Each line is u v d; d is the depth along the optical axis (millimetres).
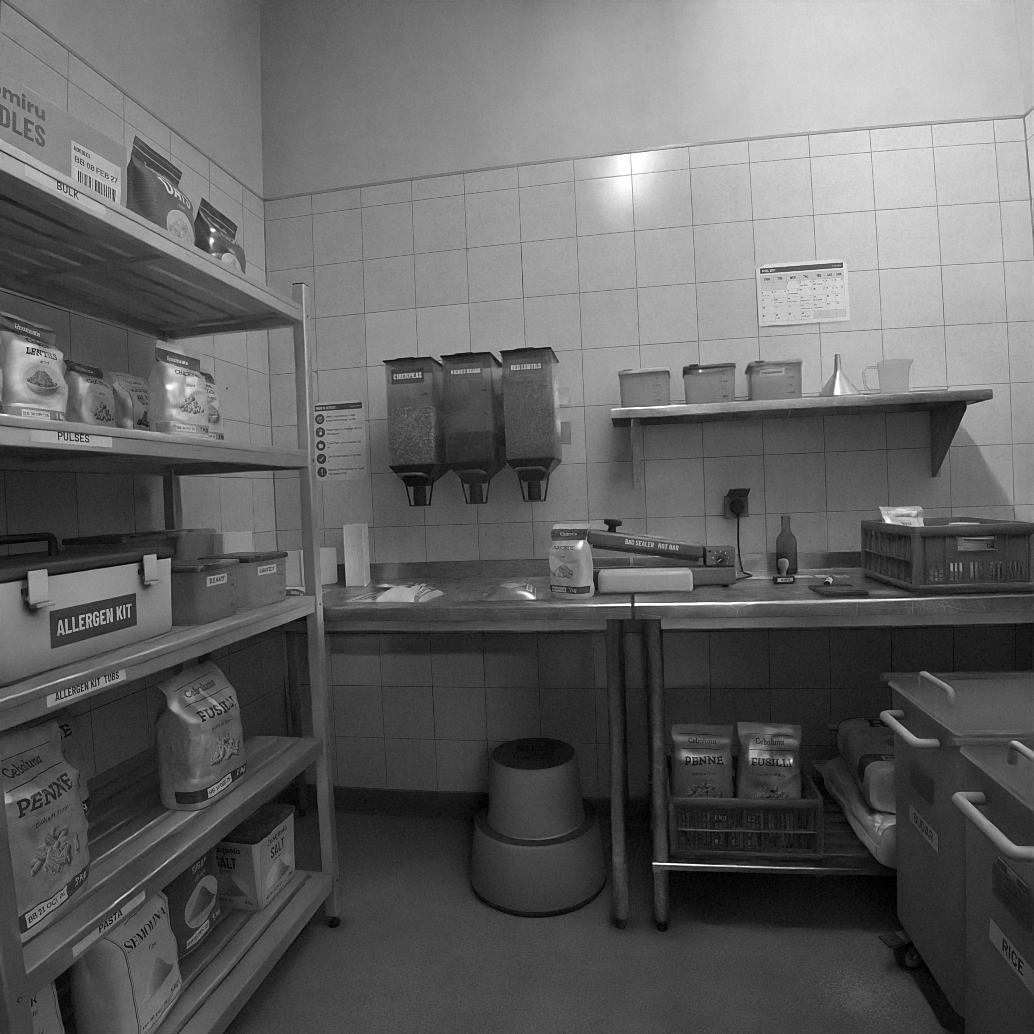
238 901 1626
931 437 2122
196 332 1821
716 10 2214
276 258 2513
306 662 2537
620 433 2308
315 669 1780
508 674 2401
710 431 2255
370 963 1649
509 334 2365
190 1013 1286
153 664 1159
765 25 2188
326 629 1871
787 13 2174
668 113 2254
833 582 1879
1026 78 2025
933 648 2149
